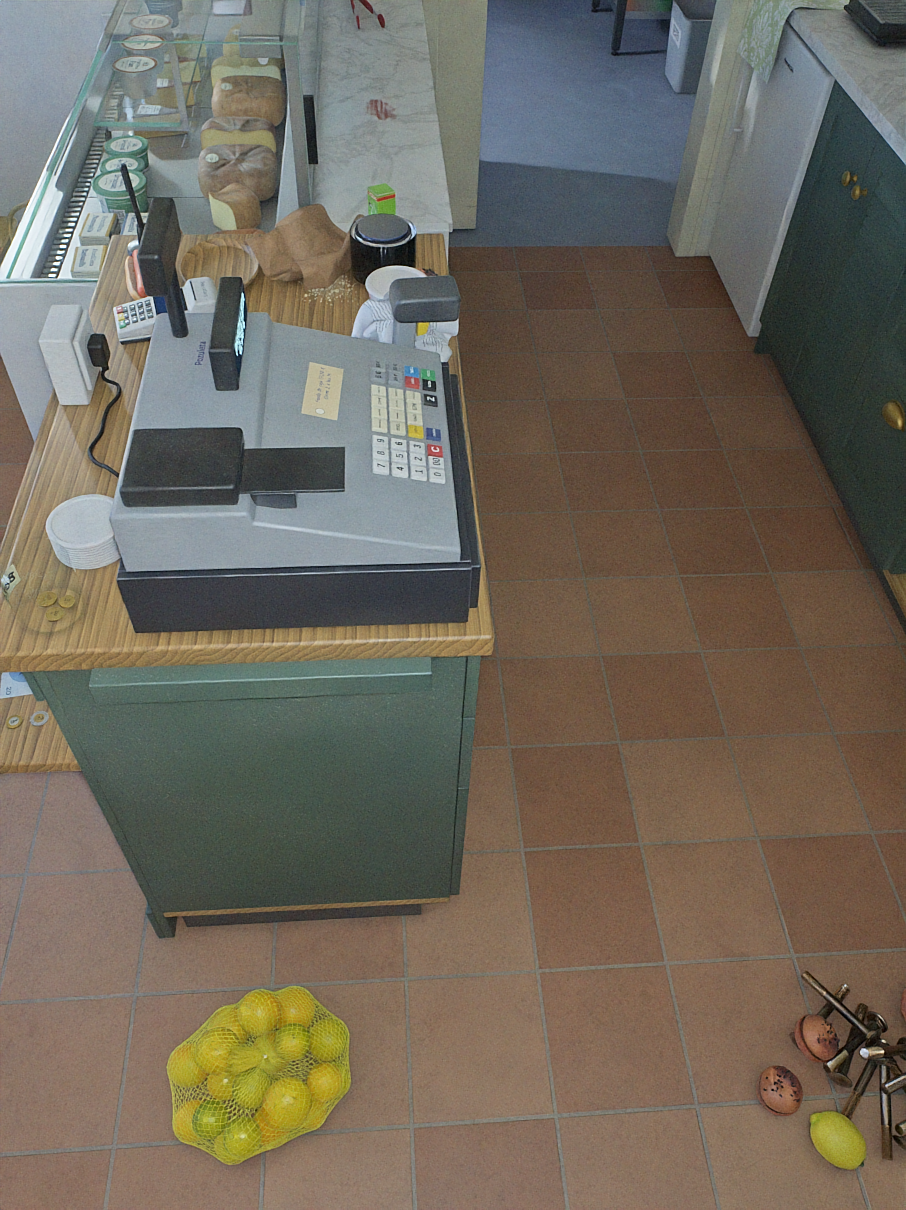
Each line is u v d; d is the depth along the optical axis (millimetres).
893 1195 1595
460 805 1522
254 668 1185
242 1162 1594
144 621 1147
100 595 1209
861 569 2535
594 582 2473
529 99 4429
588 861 1967
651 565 2519
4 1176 1570
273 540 1070
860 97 2350
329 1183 1579
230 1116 1639
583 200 3812
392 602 1152
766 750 2156
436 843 1610
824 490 2734
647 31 5046
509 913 1889
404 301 1359
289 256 1721
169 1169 1584
